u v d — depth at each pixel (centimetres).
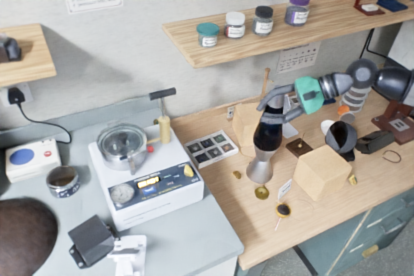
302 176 114.6
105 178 89.0
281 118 88.1
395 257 186.8
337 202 114.1
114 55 106.6
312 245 167.5
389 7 123.9
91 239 79.2
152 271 81.6
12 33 85.4
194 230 90.0
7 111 102.3
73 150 107.2
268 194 112.9
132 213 84.8
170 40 112.3
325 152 115.1
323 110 148.4
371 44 165.0
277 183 118.3
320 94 83.7
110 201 84.3
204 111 136.9
